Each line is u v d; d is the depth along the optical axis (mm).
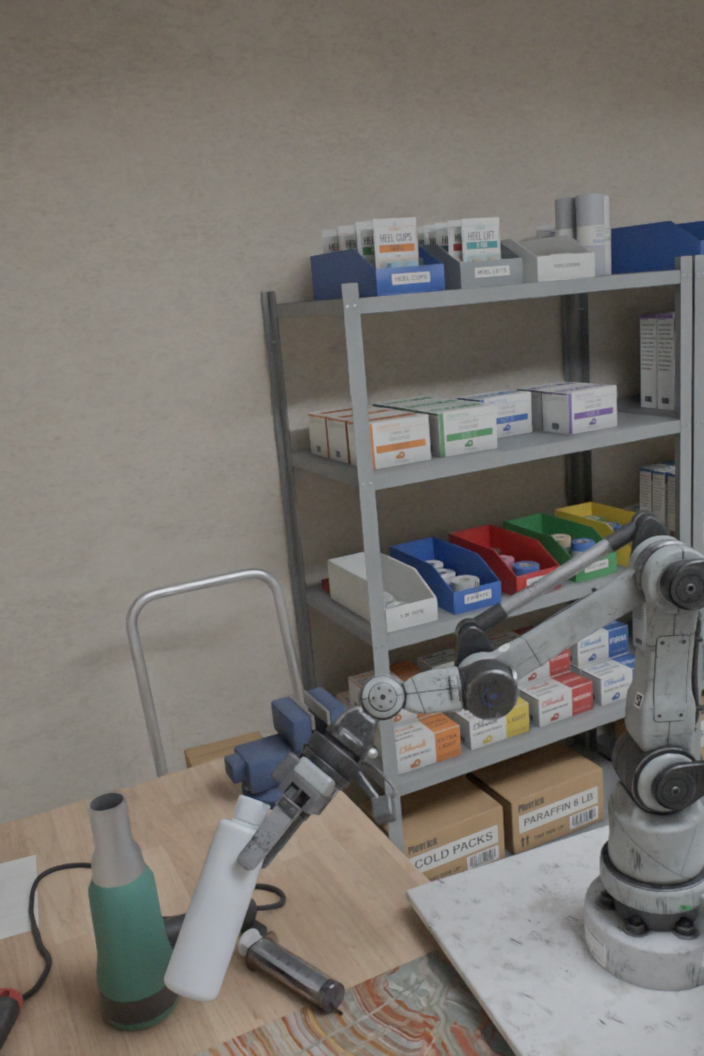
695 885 883
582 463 2720
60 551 2099
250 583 2328
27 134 1904
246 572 1989
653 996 882
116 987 924
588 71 2487
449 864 2286
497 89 2374
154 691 2267
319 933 1061
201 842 1261
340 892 1131
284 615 2016
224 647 2329
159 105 2010
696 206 2747
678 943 885
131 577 2186
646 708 862
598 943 923
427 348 2427
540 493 2689
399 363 2398
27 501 2045
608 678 2369
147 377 2112
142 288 2069
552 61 2431
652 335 2435
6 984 1020
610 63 2514
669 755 866
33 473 2040
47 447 2042
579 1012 871
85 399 2059
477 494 2589
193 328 2138
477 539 2448
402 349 2394
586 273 2067
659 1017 856
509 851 2396
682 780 858
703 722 2629
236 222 2136
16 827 1336
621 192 2613
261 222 2162
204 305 2140
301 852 1219
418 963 998
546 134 2466
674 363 2383
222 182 2104
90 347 2043
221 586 2294
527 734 2267
